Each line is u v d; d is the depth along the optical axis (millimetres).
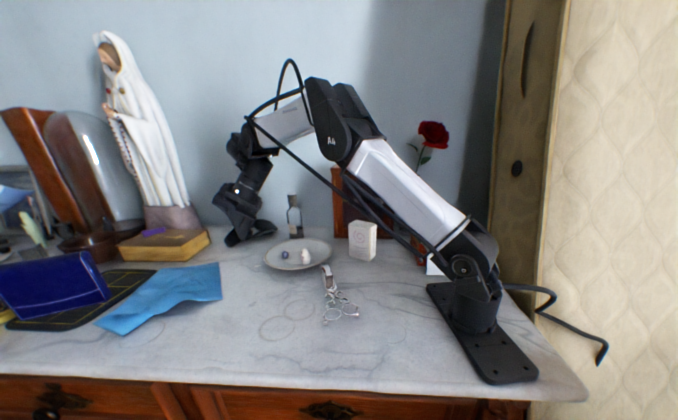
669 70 332
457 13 552
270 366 311
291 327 373
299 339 352
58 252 616
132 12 585
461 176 704
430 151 680
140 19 590
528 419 419
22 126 601
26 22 606
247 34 591
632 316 387
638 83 338
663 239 369
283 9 567
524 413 435
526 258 419
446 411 370
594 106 344
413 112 642
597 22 326
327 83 358
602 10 322
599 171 356
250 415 408
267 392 345
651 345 393
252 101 652
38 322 383
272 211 785
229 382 303
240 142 513
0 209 649
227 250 619
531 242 410
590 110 345
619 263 376
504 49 474
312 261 542
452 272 321
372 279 493
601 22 325
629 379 399
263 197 766
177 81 642
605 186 360
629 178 358
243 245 645
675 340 390
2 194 612
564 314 391
